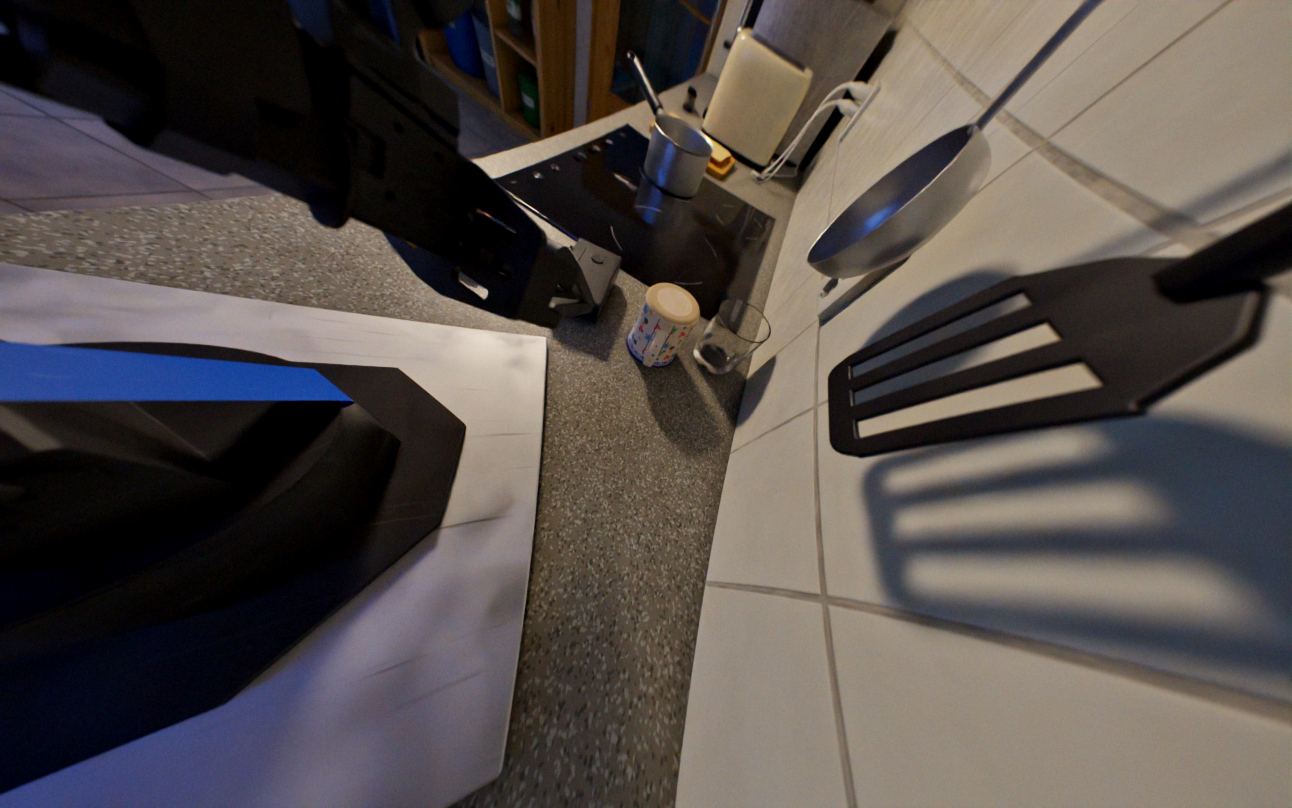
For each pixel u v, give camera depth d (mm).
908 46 791
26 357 139
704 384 435
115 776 181
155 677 186
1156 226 159
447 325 351
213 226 336
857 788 141
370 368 281
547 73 2215
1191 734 99
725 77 952
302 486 177
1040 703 114
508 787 206
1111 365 104
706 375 447
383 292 349
